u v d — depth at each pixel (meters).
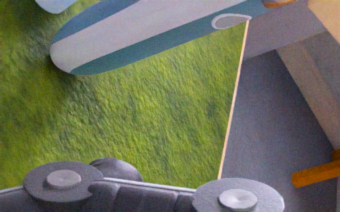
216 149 0.520
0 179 0.329
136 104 0.447
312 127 3.451
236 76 0.586
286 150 3.087
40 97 0.371
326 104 3.469
